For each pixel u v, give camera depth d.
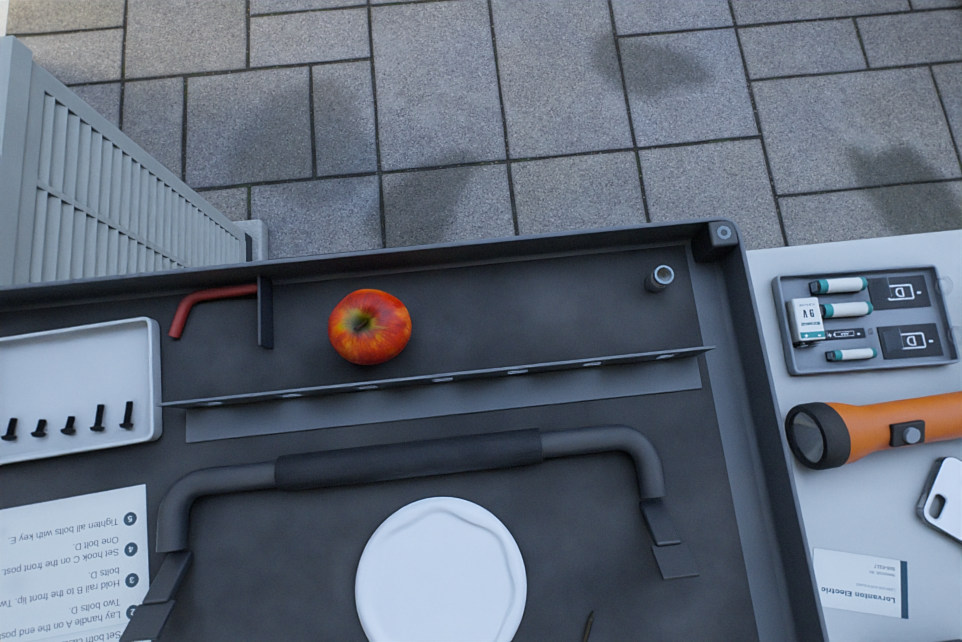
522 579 0.418
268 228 1.338
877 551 0.487
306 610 0.420
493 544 0.427
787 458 0.406
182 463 0.444
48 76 0.692
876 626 0.474
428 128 1.399
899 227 1.345
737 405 0.456
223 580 0.425
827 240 1.337
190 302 0.464
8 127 0.620
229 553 0.429
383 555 0.425
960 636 0.472
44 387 0.454
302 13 1.472
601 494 0.440
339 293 0.475
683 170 1.376
